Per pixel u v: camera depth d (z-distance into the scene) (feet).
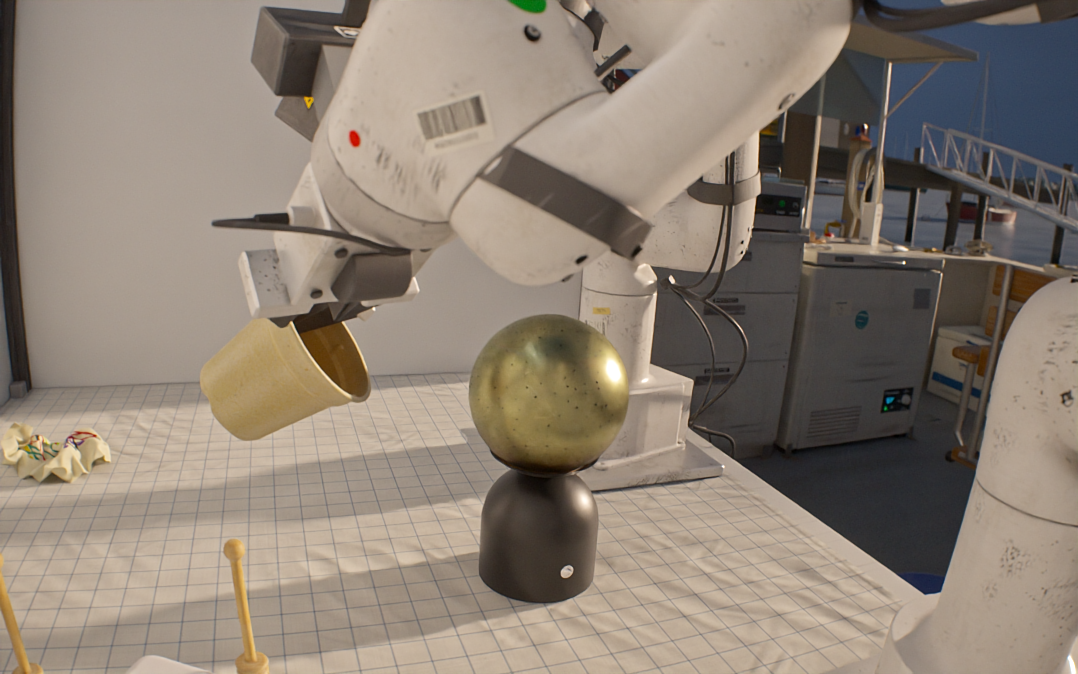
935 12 0.685
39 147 2.586
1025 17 0.829
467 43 0.729
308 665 1.451
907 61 10.208
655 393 2.529
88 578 1.620
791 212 8.587
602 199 0.753
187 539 1.869
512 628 1.655
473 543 2.019
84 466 2.166
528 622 1.682
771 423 9.303
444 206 0.832
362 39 0.787
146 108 2.713
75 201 2.702
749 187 2.177
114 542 1.797
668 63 0.733
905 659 1.146
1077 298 0.939
